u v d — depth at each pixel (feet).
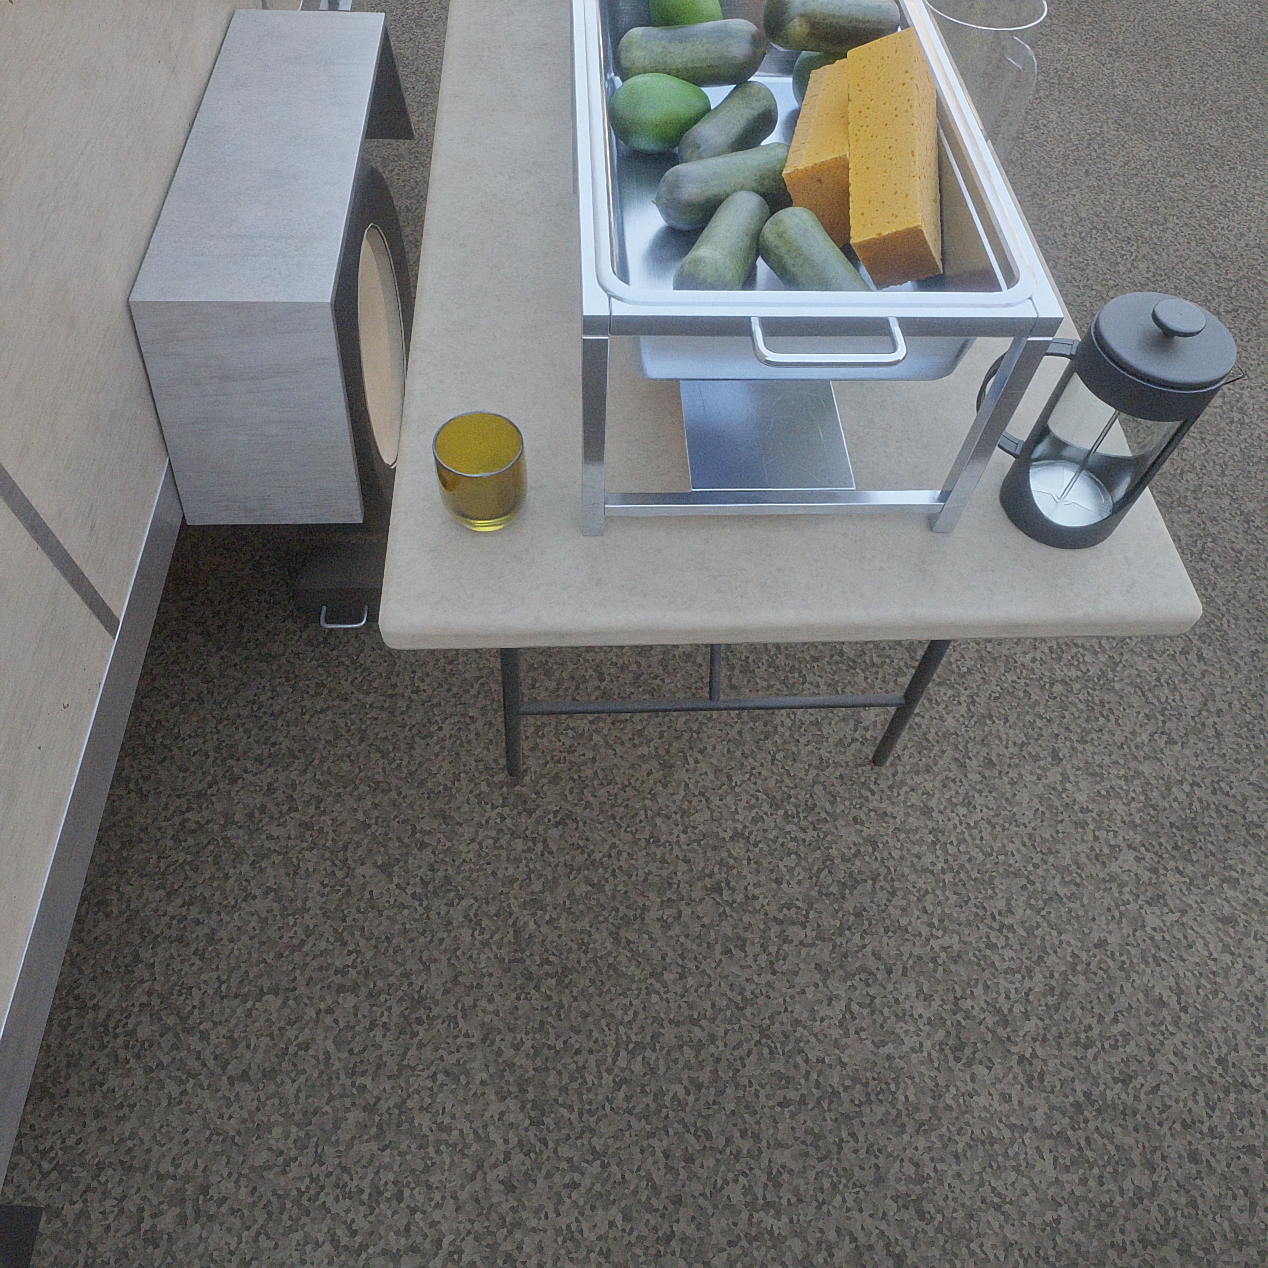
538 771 5.015
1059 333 3.409
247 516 4.069
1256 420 6.752
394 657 5.354
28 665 2.900
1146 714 5.383
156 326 3.622
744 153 2.767
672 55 2.923
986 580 2.782
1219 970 4.613
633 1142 4.091
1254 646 5.676
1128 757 5.227
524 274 3.448
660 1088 4.212
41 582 2.979
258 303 3.602
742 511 2.748
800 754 5.142
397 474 2.914
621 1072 4.240
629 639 2.708
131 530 3.596
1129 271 7.635
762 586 2.731
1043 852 4.902
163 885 4.596
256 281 3.659
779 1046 4.330
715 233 2.553
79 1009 4.276
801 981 4.492
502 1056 4.253
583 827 4.858
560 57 4.301
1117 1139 4.187
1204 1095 4.302
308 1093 4.135
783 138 3.141
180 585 5.551
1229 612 5.807
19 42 2.912
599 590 2.697
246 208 3.906
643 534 2.815
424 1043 4.267
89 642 3.269
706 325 2.168
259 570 5.636
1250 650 5.659
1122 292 7.482
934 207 2.589
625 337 2.365
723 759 5.104
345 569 5.296
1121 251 7.778
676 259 2.763
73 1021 4.248
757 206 2.642
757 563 2.776
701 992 4.443
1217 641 5.683
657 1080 4.229
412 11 9.398
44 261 3.029
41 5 3.039
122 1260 3.780
